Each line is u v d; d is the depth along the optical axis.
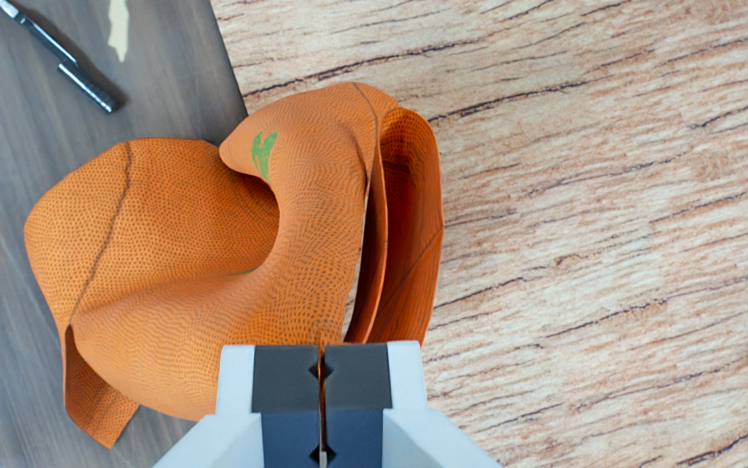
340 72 0.514
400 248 0.352
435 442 0.149
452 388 0.529
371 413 0.156
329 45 0.513
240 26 0.506
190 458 0.145
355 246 0.233
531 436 0.537
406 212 0.370
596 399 0.542
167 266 0.411
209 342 0.231
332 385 0.159
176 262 0.413
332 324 0.180
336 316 0.186
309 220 0.243
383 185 0.301
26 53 0.493
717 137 0.547
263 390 0.158
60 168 0.497
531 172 0.532
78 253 0.410
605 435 0.543
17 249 0.495
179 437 0.510
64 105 0.496
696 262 0.548
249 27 0.507
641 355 0.545
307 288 0.198
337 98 0.413
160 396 0.288
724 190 0.549
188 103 0.505
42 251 0.413
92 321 0.371
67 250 0.410
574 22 0.533
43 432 0.500
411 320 0.248
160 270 0.410
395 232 0.384
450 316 0.528
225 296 0.255
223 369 0.161
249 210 0.441
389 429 0.155
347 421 0.156
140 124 0.502
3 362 0.496
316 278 0.203
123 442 0.506
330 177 0.274
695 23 0.543
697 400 0.551
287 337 0.190
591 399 0.541
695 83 0.544
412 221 0.343
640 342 0.545
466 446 0.148
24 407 0.498
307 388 0.159
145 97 0.502
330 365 0.163
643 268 0.543
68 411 0.475
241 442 0.151
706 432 0.552
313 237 0.230
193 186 0.434
